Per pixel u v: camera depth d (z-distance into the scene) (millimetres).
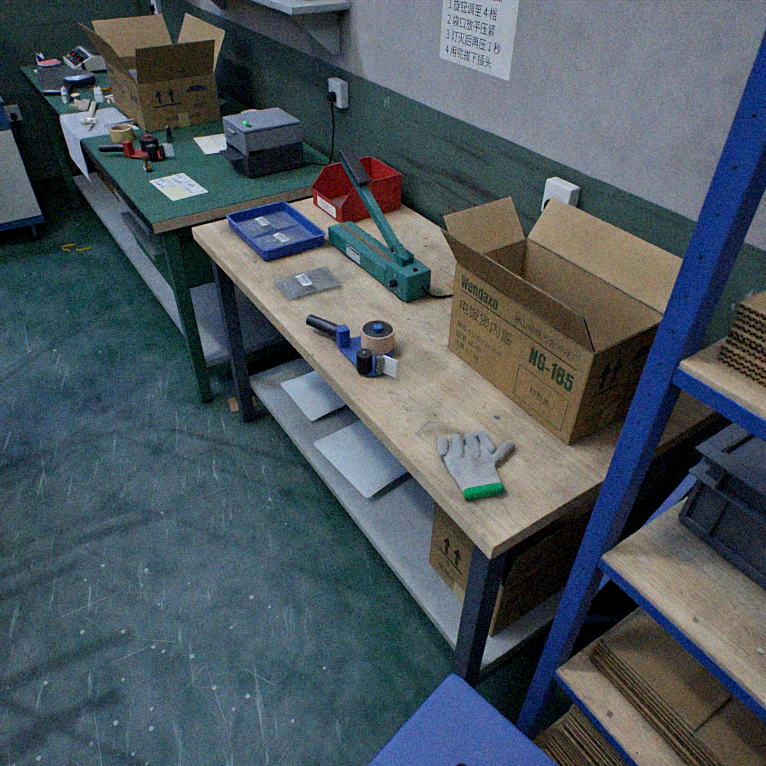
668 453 1493
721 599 960
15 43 3722
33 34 3746
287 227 2057
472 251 1263
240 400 2488
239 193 2271
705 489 1006
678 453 1503
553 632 1231
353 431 2188
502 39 1606
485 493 1185
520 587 1572
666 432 1342
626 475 906
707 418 1386
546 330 1235
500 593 1531
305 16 2114
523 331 1296
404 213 2160
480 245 1439
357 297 1740
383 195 2112
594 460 1276
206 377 2589
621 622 1359
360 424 2217
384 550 1871
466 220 1427
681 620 932
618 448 901
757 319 706
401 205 2210
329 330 1548
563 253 1423
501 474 1243
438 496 1220
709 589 973
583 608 1141
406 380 1465
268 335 2709
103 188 3884
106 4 3866
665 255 1263
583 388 1206
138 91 2643
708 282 692
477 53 1695
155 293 2968
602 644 1237
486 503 1187
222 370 2625
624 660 1189
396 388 1442
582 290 1408
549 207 1465
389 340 1506
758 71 576
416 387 1446
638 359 1267
